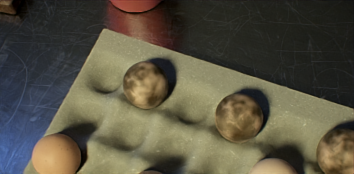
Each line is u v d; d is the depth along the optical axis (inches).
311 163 16.53
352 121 16.90
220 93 17.83
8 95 19.77
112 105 17.74
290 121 17.24
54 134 16.52
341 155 15.00
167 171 16.92
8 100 19.67
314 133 16.94
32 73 20.14
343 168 15.06
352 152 14.92
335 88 18.65
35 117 19.22
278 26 20.10
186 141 17.49
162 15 20.87
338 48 19.40
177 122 17.69
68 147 16.22
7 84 20.00
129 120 18.05
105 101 18.24
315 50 19.45
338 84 18.71
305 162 16.49
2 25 21.35
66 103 18.20
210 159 17.18
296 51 19.51
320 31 19.82
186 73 18.31
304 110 17.23
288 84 18.89
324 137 15.78
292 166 15.43
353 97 18.42
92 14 21.21
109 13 21.15
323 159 15.49
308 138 17.00
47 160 15.89
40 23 21.23
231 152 17.01
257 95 17.65
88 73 18.87
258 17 20.39
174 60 18.61
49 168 15.95
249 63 19.45
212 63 19.60
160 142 17.53
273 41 19.81
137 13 21.03
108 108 17.92
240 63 19.49
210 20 20.53
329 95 18.54
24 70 20.23
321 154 15.57
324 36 19.70
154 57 18.75
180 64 18.51
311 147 16.82
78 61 20.20
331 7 20.28
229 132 16.12
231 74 18.12
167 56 18.72
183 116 18.33
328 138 15.51
